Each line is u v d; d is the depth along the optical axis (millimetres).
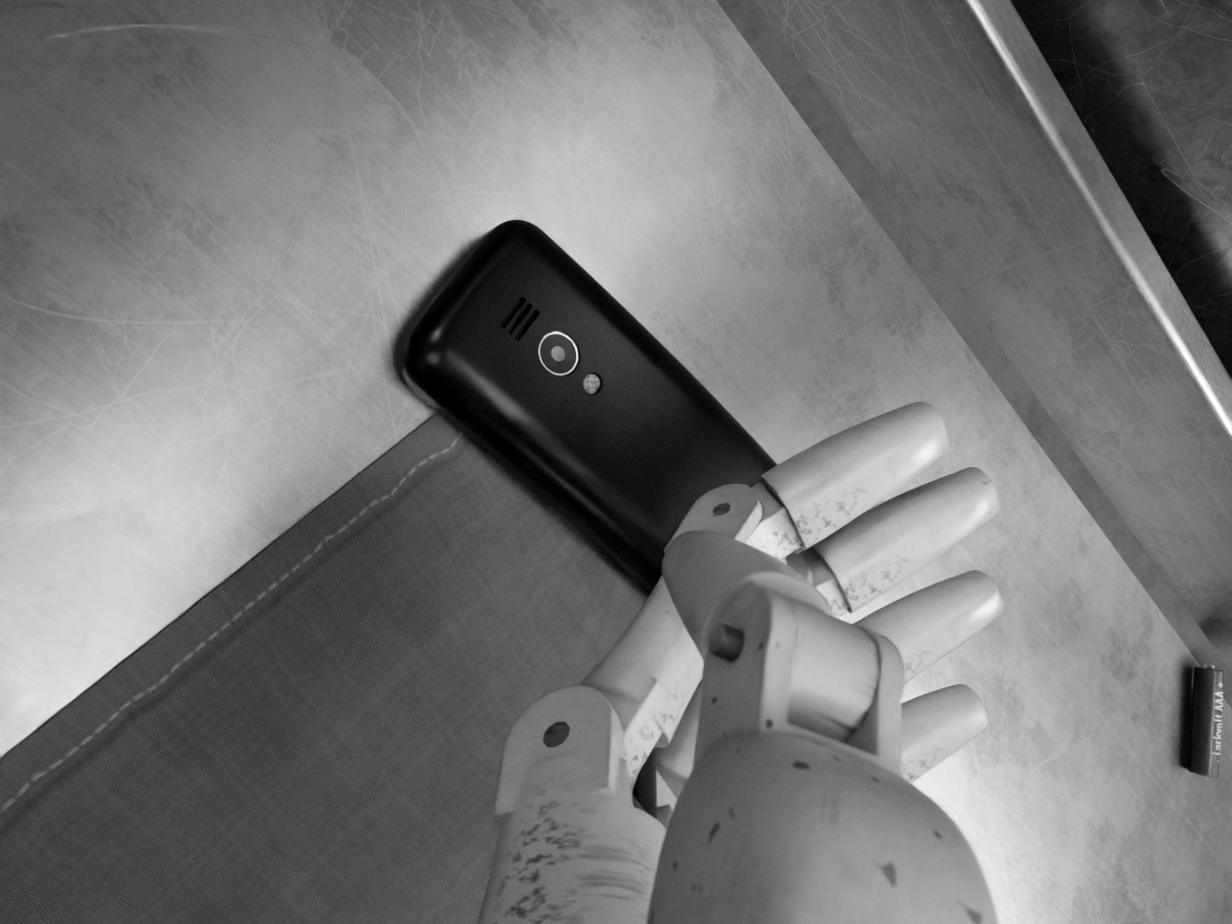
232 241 189
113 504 176
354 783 196
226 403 187
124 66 180
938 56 244
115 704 173
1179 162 262
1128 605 361
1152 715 367
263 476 191
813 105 276
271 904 187
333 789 194
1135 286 266
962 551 309
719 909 63
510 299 205
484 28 222
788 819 62
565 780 113
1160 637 372
